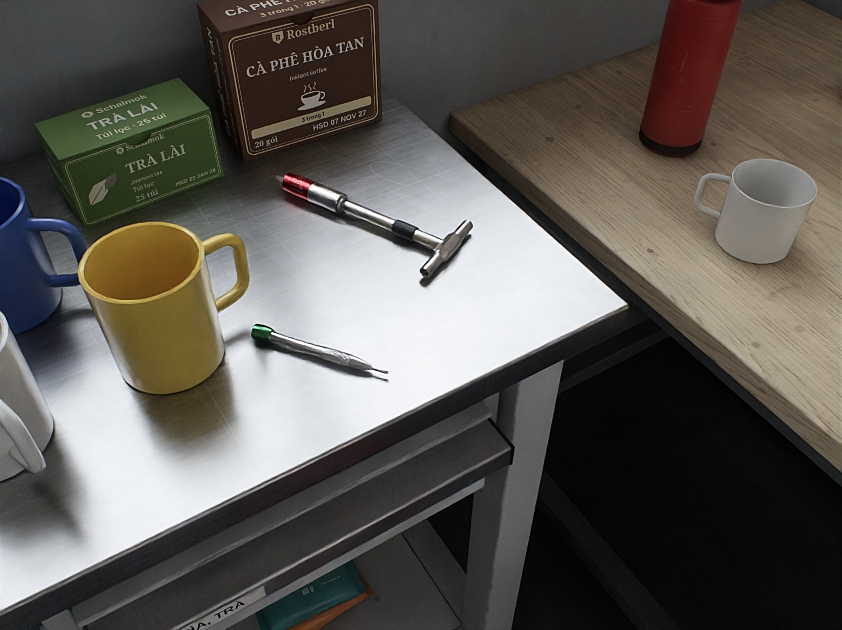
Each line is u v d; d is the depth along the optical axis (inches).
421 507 25.95
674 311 32.52
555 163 38.85
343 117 31.78
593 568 49.74
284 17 27.87
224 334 24.59
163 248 22.93
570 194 37.17
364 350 24.16
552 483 53.07
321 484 25.62
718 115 41.82
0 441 20.08
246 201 29.12
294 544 24.35
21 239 23.01
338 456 21.96
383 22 36.50
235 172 30.33
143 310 20.44
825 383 29.42
